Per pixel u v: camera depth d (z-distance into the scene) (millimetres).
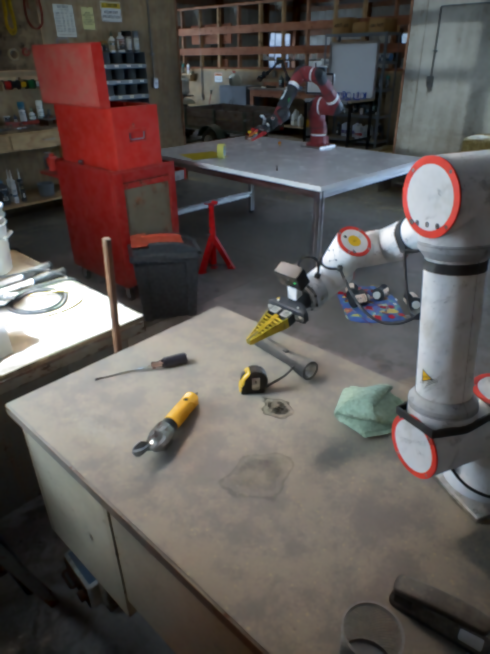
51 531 1745
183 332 1568
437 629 743
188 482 1015
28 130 4503
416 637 741
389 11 13137
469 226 693
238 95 10534
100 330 1509
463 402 812
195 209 4716
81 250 3513
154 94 5983
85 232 3377
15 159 5053
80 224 3385
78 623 1461
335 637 742
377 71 8784
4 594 1542
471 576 827
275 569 841
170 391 1292
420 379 833
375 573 833
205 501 972
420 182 721
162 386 1312
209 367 1390
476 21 4982
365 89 8349
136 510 954
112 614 1483
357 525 918
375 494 983
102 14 5223
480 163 680
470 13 4992
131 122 2896
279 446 1106
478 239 699
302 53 9627
